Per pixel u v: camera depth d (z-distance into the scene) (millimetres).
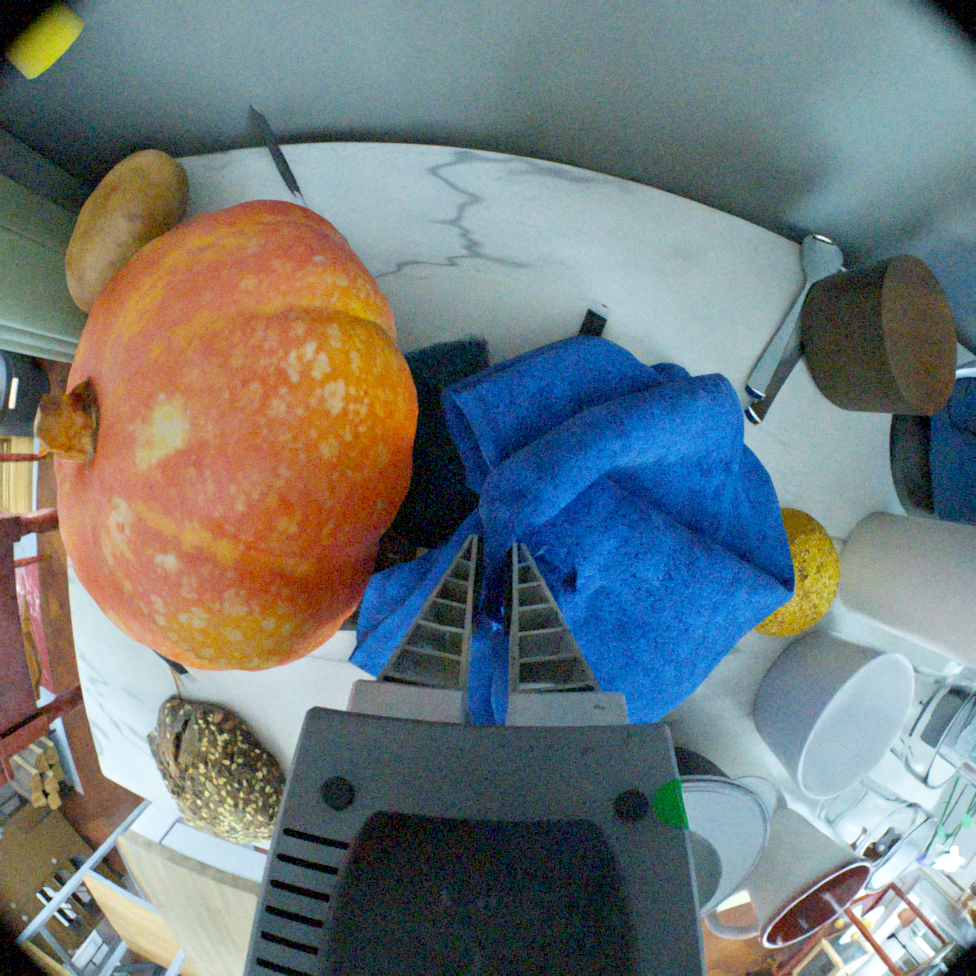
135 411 81
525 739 72
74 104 126
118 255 147
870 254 217
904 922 859
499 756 69
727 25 99
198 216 100
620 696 97
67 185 206
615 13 111
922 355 149
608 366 169
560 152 227
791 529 192
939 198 130
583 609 152
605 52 137
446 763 68
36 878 642
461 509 185
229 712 211
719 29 102
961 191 114
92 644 210
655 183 236
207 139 210
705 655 164
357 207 199
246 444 84
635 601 150
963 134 81
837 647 191
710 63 124
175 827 247
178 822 257
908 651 231
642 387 177
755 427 214
